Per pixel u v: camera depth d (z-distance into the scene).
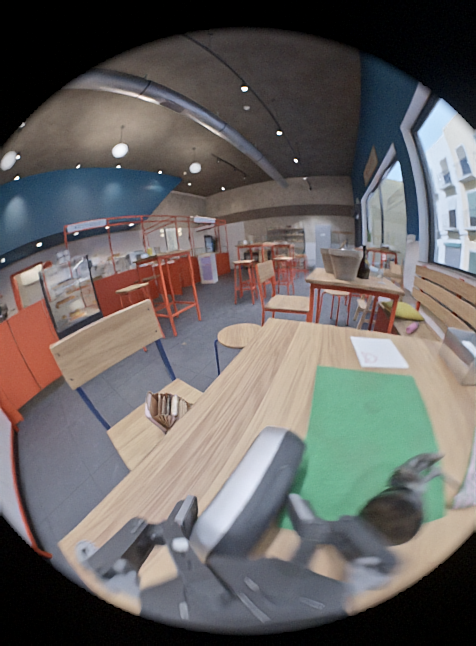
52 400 0.985
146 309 0.578
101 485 0.486
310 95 0.831
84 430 0.805
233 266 8.575
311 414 0.213
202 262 5.084
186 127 1.806
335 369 0.289
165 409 0.493
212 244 7.966
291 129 2.082
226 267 7.043
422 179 0.615
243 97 1.072
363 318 1.716
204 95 0.920
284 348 0.376
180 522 0.057
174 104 0.787
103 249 3.956
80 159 1.274
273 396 0.257
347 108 0.890
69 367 0.346
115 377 1.410
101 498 0.412
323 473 0.135
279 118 1.706
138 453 0.387
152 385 1.321
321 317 2.294
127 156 2.151
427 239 0.923
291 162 3.899
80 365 0.379
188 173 4.253
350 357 0.318
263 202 6.370
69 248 2.903
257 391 0.271
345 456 0.146
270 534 0.084
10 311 1.525
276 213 6.366
